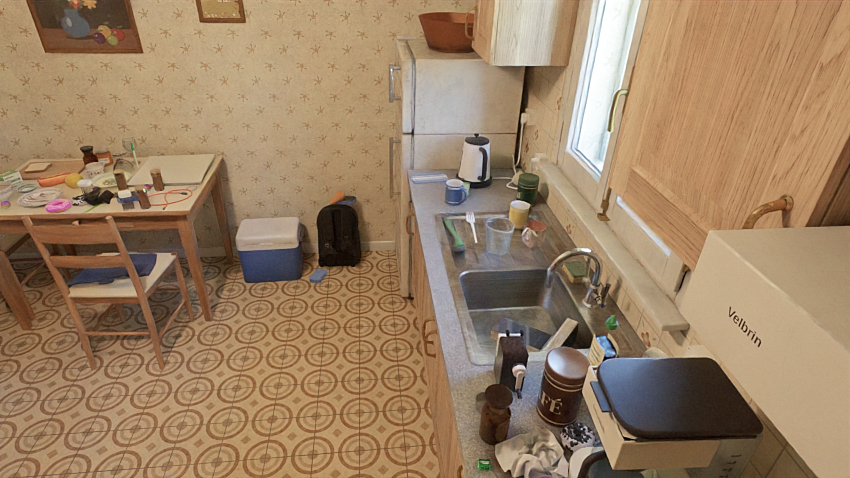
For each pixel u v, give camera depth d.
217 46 2.721
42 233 2.058
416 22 2.781
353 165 3.176
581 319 1.601
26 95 2.730
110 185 2.599
